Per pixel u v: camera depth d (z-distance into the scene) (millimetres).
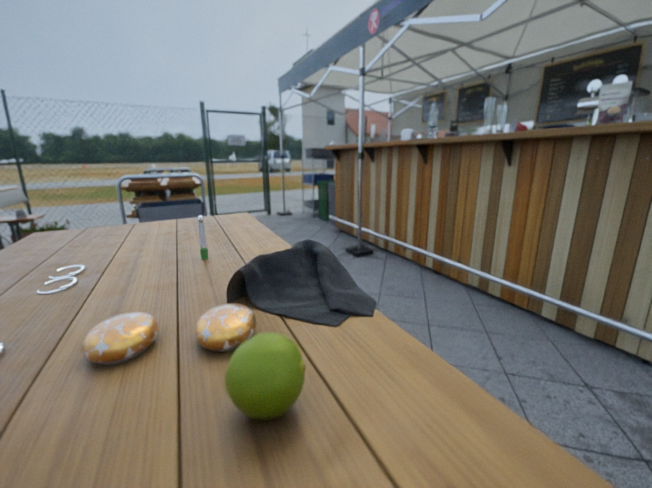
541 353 1711
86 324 393
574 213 1792
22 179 4095
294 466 210
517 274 2154
